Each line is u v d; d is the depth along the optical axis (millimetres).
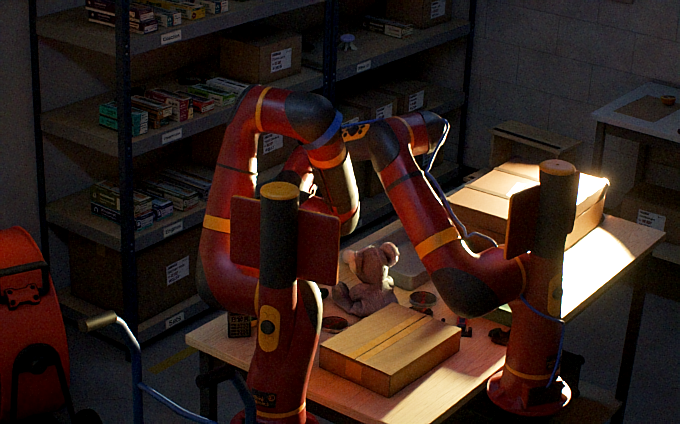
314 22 5872
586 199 3768
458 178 6414
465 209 3649
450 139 6462
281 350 2640
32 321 3755
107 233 4513
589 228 3863
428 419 2858
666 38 5543
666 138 4994
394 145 2806
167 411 4369
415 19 5899
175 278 4812
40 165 4629
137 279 4623
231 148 2726
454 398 2947
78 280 4837
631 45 5663
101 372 4589
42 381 3814
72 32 4285
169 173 4924
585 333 5033
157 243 4685
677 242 5297
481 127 6320
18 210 4653
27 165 4627
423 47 5762
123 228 4440
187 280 4881
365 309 3261
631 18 5619
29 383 3789
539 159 6168
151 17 4276
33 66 4473
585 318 5154
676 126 5071
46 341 3778
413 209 2774
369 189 5926
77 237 4753
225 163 2731
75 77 4703
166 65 5110
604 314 5194
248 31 5111
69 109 4629
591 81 5851
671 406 4529
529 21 5955
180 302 4883
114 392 4466
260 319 2632
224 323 3240
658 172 5783
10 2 4330
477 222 3639
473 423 3783
